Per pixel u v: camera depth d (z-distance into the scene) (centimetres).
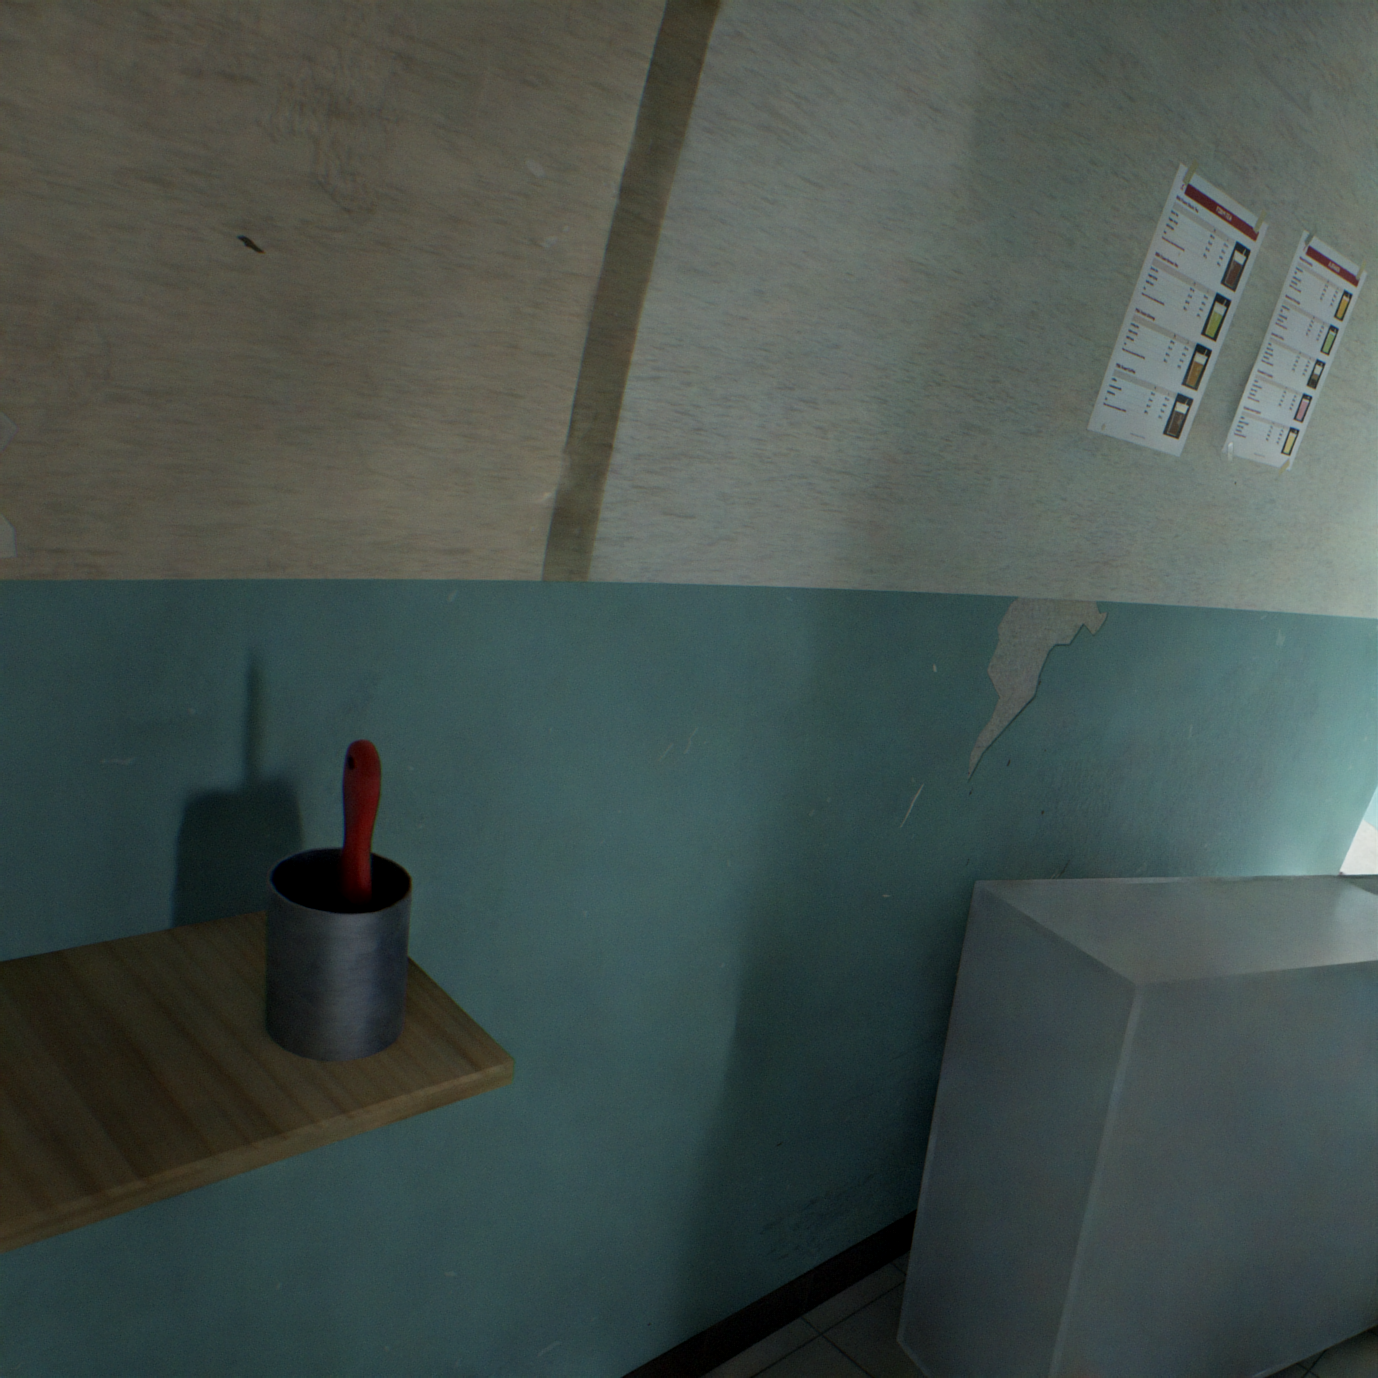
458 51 61.5
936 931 159.8
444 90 62.1
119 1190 55.5
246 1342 93.0
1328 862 292.1
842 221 91.5
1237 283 140.8
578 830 100.9
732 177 81.4
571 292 76.0
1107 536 146.7
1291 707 223.9
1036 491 130.8
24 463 53.7
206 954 72.3
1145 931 160.6
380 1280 104.0
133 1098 60.4
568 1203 122.7
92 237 51.5
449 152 64.3
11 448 52.9
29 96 46.9
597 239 75.5
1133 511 148.6
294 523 68.0
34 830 62.3
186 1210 82.7
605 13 67.2
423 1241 106.8
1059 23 97.8
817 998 144.3
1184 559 164.9
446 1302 113.1
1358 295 166.3
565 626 89.7
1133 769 184.0
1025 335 116.4
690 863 114.8
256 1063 66.9
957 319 107.7
